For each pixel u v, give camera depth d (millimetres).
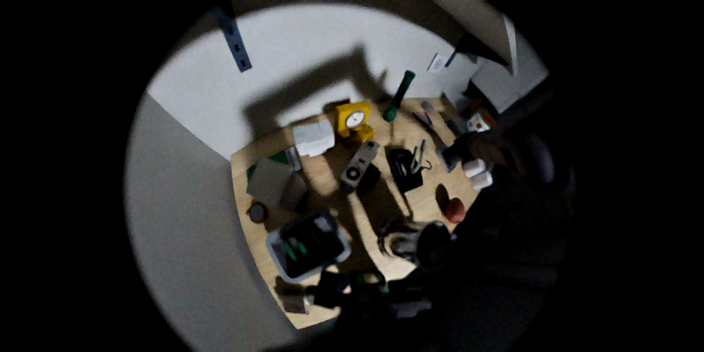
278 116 269
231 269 143
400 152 309
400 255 178
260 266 201
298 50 143
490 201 1186
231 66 97
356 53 196
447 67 289
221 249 145
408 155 310
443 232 165
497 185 808
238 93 150
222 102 139
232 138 228
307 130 249
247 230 219
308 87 238
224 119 172
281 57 140
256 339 80
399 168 294
